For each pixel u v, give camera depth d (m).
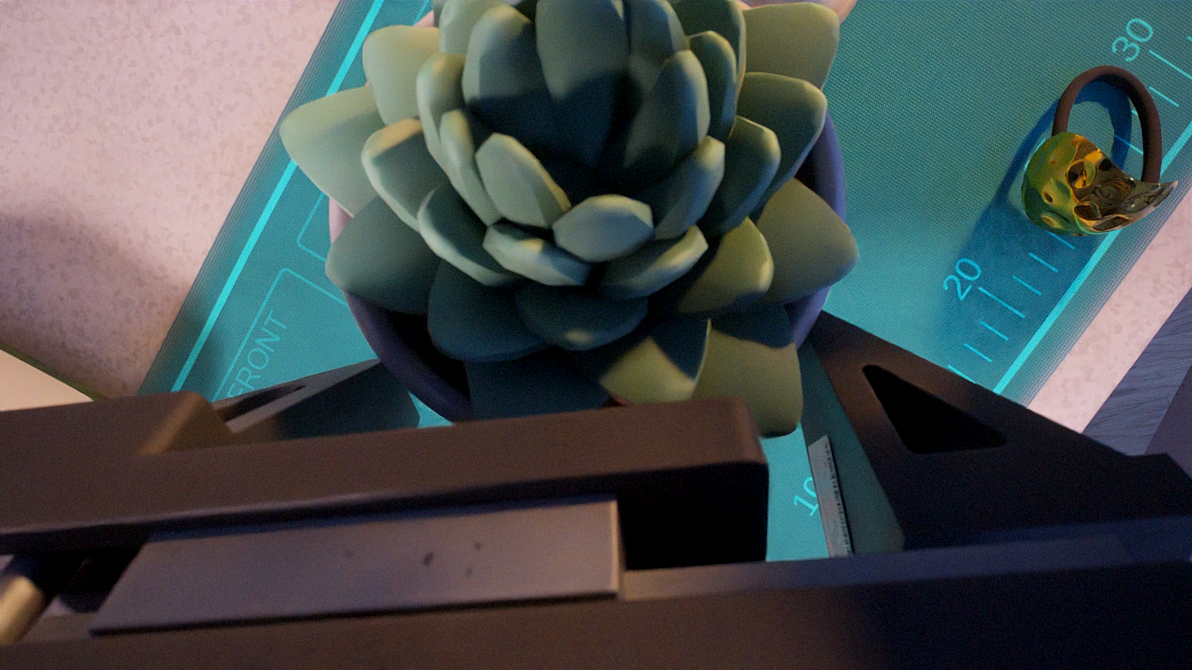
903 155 0.214
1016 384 0.221
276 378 0.233
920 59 0.210
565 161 0.078
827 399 0.087
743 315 0.085
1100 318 0.219
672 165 0.066
